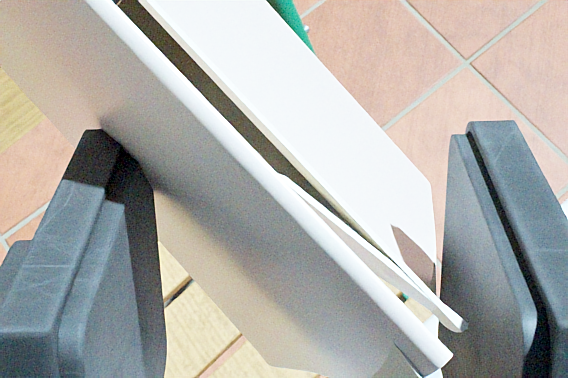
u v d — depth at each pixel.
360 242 0.082
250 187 0.081
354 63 1.438
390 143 0.177
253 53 0.120
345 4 1.492
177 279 0.801
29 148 1.431
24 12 0.089
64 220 0.084
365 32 1.463
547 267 0.075
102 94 0.089
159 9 0.082
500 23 1.441
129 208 0.092
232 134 0.080
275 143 0.084
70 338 0.072
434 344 0.080
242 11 0.139
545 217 0.082
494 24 1.441
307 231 0.080
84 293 0.076
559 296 0.072
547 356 0.071
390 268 0.082
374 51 1.444
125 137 0.094
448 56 1.424
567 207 0.495
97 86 0.088
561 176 1.310
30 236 1.360
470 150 0.098
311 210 0.080
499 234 0.083
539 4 1.451
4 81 0.656
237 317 0.160
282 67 0.131
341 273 0.080
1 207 1.388
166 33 0.289
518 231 0.080
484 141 0.097
